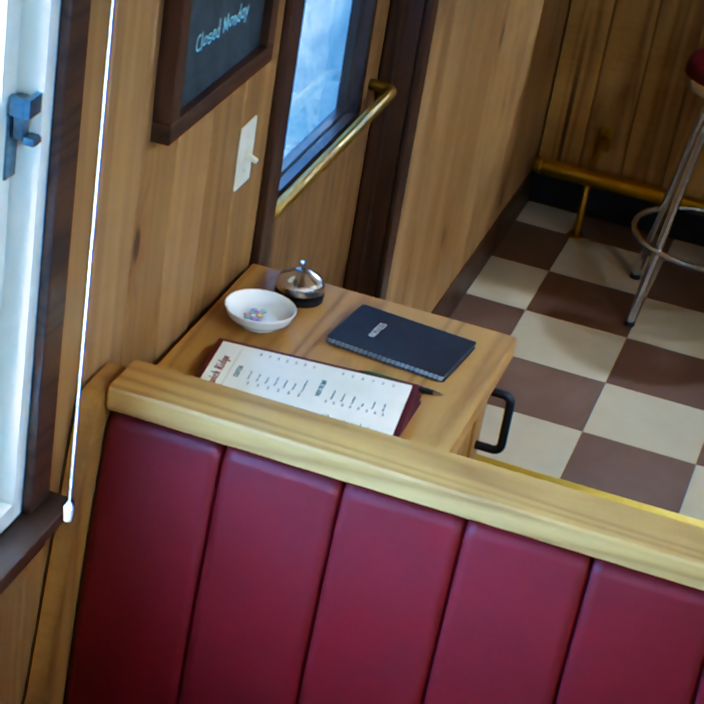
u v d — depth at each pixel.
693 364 5.479
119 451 2.817
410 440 2.957
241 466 2.764
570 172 6.024
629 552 2.606
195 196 3.038
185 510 2.811
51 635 2.889
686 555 2.593
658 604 2.632
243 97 3.128
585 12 6.005
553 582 2.669
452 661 2.751
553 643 2.695
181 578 2.847
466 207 5.325
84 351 2.765
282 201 3.576
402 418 2.971
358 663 2.800
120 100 2.614
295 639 2.820
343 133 3.912
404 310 3.332
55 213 2.467
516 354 5.385
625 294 5.816
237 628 2.845
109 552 2.871
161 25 2.682
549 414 5.116
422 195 4.710
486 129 5.277
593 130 6.163
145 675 2.926
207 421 2.741
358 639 2.787
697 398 5.307
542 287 5.779
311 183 3.710
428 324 3.299
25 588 2.809
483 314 5.571
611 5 5.968
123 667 2.934
